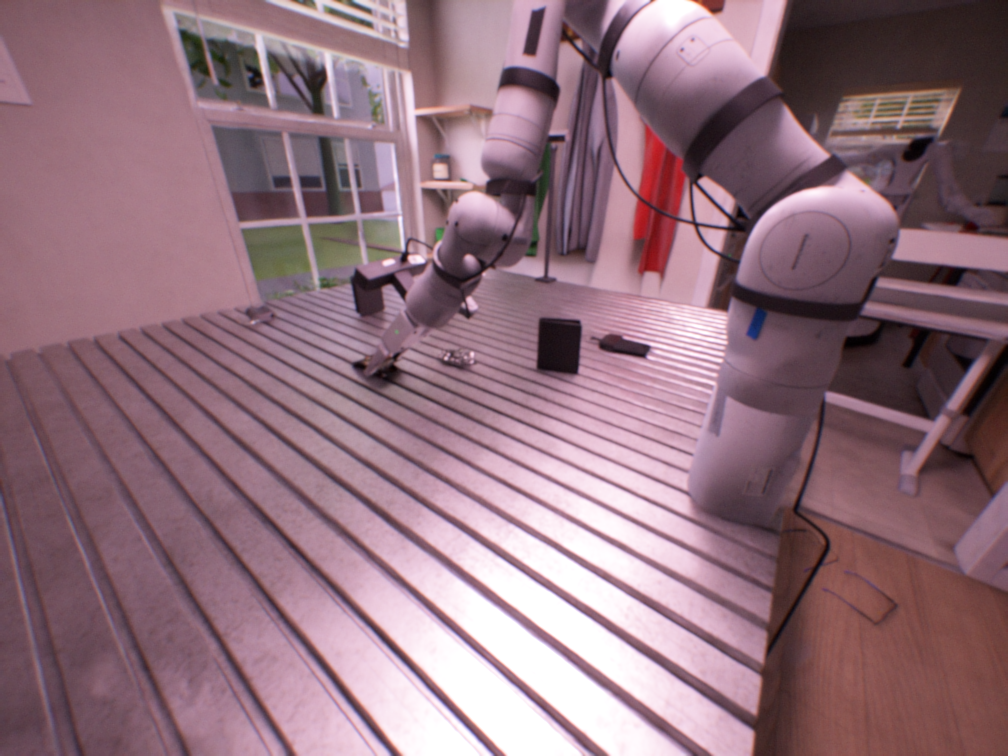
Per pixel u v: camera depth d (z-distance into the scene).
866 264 0.279
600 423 0.585
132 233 1.180
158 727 0.262
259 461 0.510
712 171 0.382
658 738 0.255
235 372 0.714
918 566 1.326
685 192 1.398
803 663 1.049
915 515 1.533
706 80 0.334
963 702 0.977
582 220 1.531
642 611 0.330
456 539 0.392
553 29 0.396
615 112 1.406
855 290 0.288
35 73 0.962
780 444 0.367
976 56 2.949
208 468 0.479
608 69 0.426
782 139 0.341
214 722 0.257
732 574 0.363
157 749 0.245
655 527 0.411
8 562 0.359
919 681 1.016
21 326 1.058
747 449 0.379
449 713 0.274
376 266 0.564
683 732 0.258
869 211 0.272
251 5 1.250
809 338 0.316
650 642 0.308
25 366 0.716
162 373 0.722
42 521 0.402
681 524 0.415
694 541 0.395
